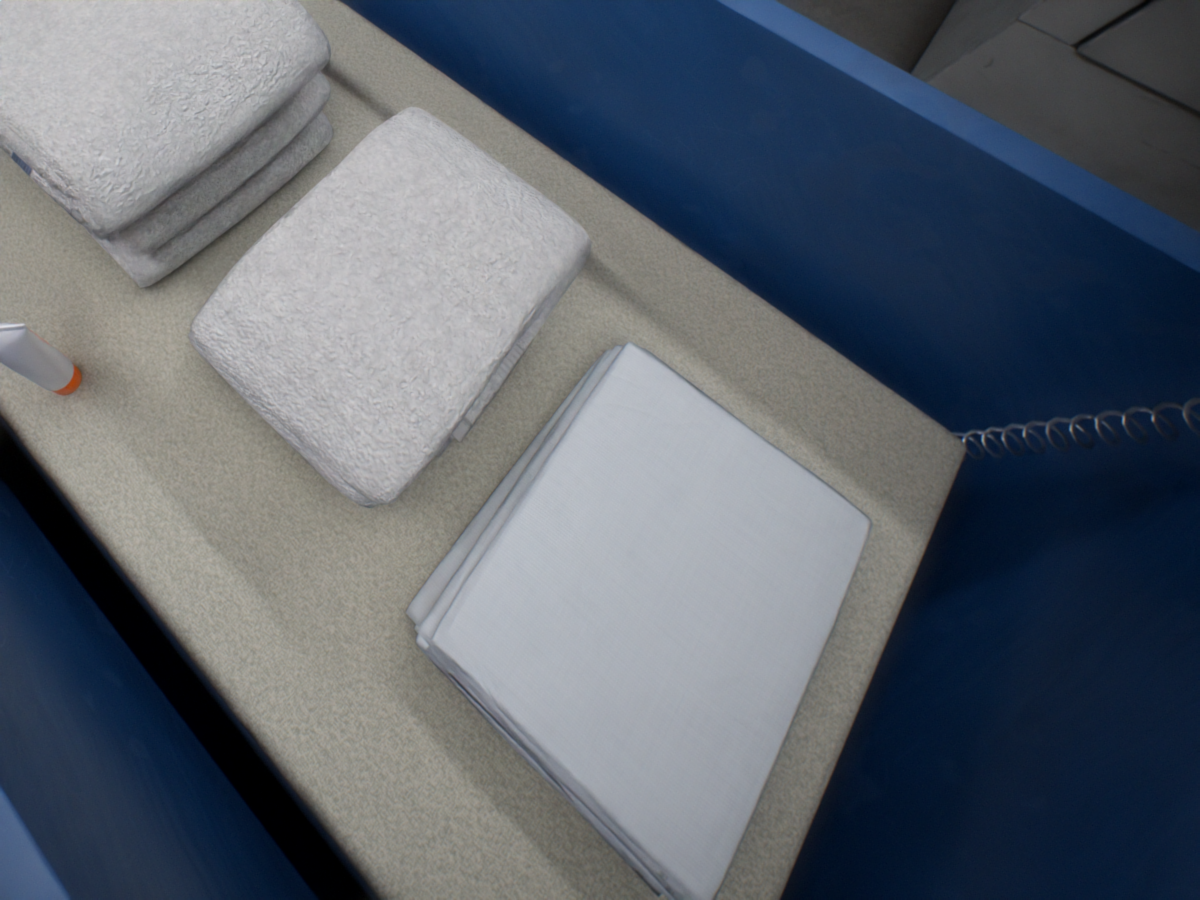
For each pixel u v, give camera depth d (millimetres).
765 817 370
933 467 462
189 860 299
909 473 460
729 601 386
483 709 369
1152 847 283
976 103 1228
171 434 462
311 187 562
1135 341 386
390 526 437
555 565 392
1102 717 328
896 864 354
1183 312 361
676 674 368
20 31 448
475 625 376
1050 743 338
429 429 366
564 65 560
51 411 468
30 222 540
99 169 392
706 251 578
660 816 338
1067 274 389
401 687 395
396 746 382
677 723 357
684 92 494
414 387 375
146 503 441
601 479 416
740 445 427
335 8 663
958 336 462
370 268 411
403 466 360
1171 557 353
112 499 442
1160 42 993
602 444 425
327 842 377
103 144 396
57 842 238
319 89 517
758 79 448
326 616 412
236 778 413
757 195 506
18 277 517
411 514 441
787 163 471
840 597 387
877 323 501
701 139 510
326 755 379
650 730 356
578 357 495
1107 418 416
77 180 388
